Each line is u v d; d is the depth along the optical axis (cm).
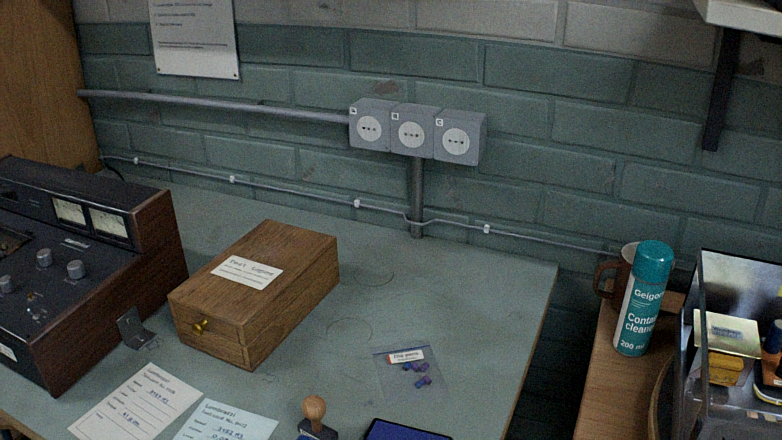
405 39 87.8
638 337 73.4
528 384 111.8
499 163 92.1
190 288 74.2
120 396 67.4
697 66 73.8
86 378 69.9
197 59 103.7
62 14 106.6
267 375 72.5
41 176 85.3
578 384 107.0
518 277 91.8
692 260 87.3
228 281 75.8
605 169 85.9
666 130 79.5
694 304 70.4
